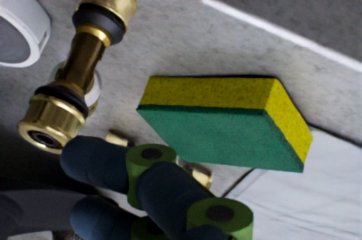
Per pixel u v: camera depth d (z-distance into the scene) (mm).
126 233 183
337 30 295
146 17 311
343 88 309
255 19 287
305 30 290
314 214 448
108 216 187
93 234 188
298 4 295
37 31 331
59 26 345
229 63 323
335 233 469
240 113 313
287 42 291
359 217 429
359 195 399
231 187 466
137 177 178
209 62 328
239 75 330
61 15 335
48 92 270
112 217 187
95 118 437
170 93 345
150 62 347
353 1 304
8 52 350
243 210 154
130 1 297
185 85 342
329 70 300
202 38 311
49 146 278
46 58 383
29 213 608
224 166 437
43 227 710
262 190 444
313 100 327
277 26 288
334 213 437
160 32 319
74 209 193
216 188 477
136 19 315
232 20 291
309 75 309
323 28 293
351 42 294
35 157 553
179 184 166
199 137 351
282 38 290
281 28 288
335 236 474
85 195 551
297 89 323
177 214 159
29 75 412
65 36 353
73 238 747
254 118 310
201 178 442
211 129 337
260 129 318
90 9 286
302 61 301
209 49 318
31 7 326
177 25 308
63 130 264
